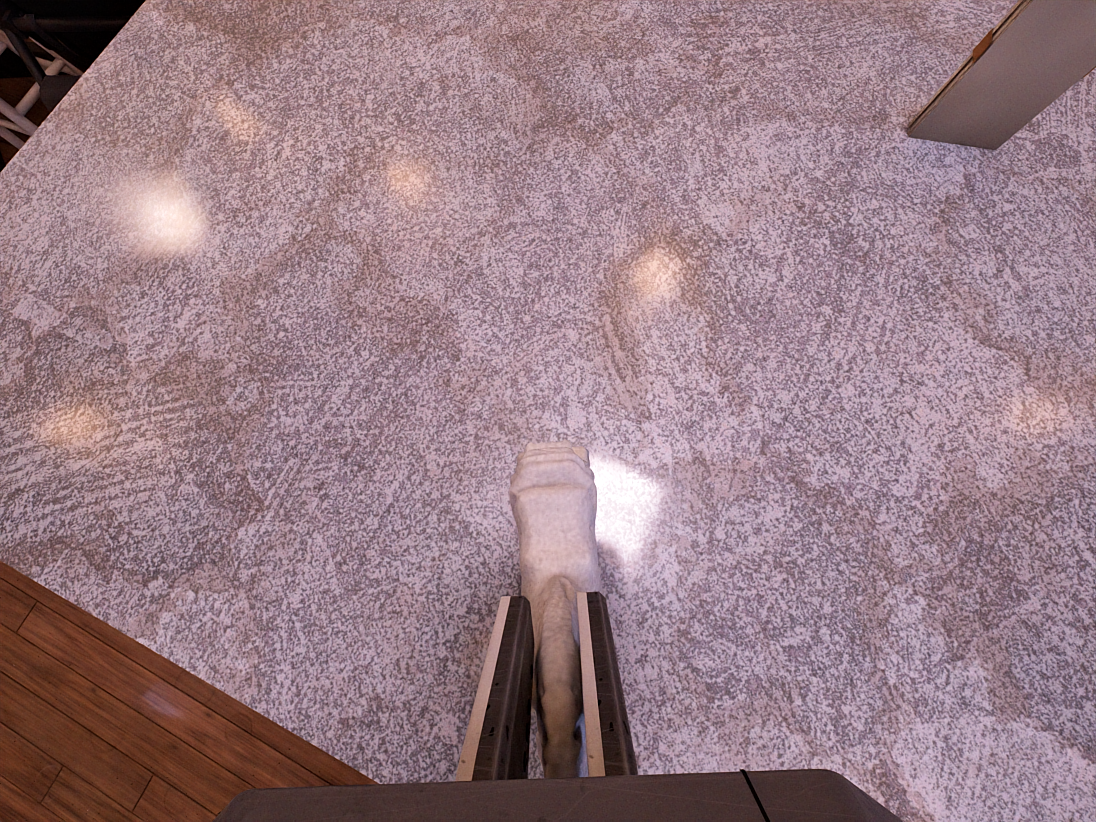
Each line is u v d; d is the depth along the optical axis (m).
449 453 0.265
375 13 0.357
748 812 0.052
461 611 0.243
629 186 0.305
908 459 0.251
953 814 0.210
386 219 0.308
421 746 0.228
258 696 0.238
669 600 0.239
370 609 0.246
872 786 0.214
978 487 0.245
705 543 0.245
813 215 0.292
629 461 0.259
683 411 0.264
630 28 0.340
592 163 0.311
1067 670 0.222
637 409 0.266
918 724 0.219
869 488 0.248
